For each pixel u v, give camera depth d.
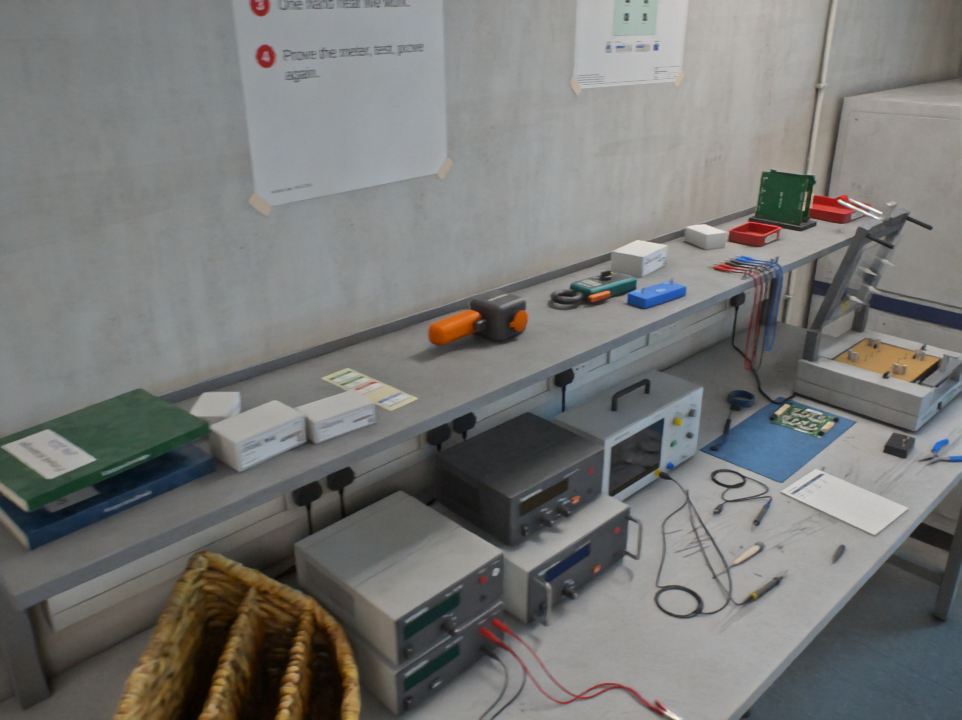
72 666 1.336
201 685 1.189
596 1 1.778
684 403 1.830
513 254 1.820
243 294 1.377
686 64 2.074
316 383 1.340
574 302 1.659
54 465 0.973
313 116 1.374
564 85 1.782
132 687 0.951
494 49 1.613
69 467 0.968
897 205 2.675
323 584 1.298
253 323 1.406
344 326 1.545
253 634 1.199
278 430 1.116
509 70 1.657
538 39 1.689
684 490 1.811
